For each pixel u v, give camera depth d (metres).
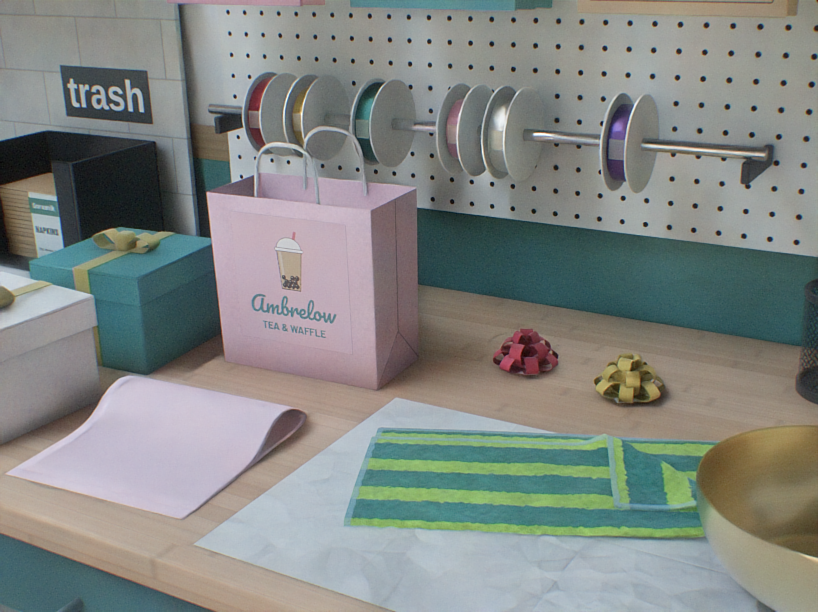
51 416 0.987
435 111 1.215
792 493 0.786
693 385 1.026
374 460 0.893
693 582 0.729
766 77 1.026
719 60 1.043
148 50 1.417
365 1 1.082
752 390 1.012
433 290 1.299
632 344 1.125
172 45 1.394
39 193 1.406
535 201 1.187
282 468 0.896
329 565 0.760
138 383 0.997
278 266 1.039
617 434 0.936
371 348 1.021
